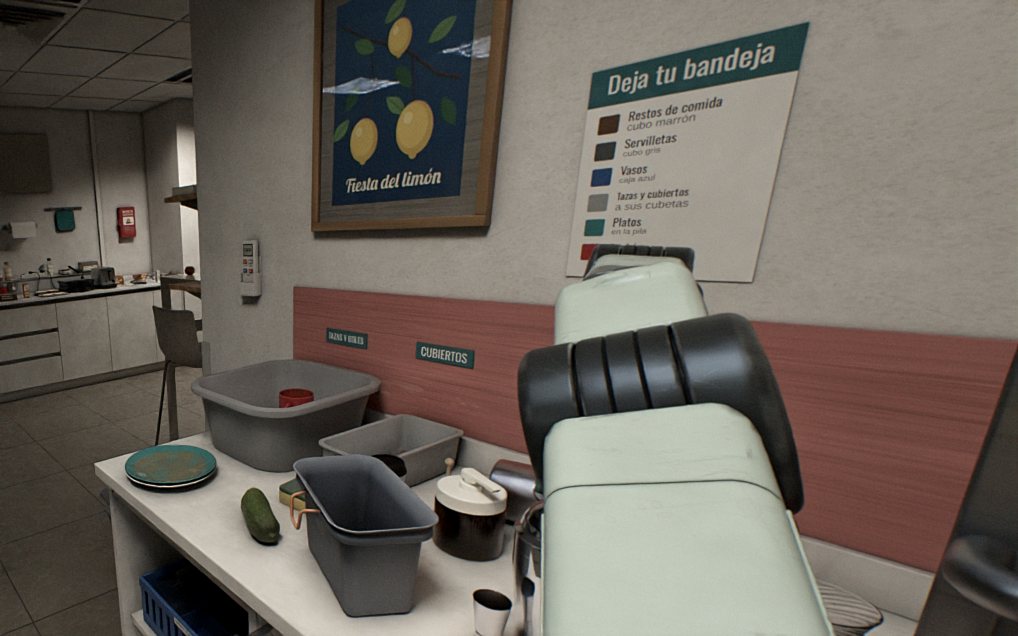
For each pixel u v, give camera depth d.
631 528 0.213
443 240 1.046
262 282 1.516
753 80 0.668
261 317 1.547
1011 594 0.248
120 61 3.803
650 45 0.744
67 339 4.937
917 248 0.590
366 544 0.641
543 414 0.282
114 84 4.389
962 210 0.562
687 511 0.207
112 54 3.638
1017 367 0.266
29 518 2.795
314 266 1.341
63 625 2.012
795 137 0.649
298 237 1.369
